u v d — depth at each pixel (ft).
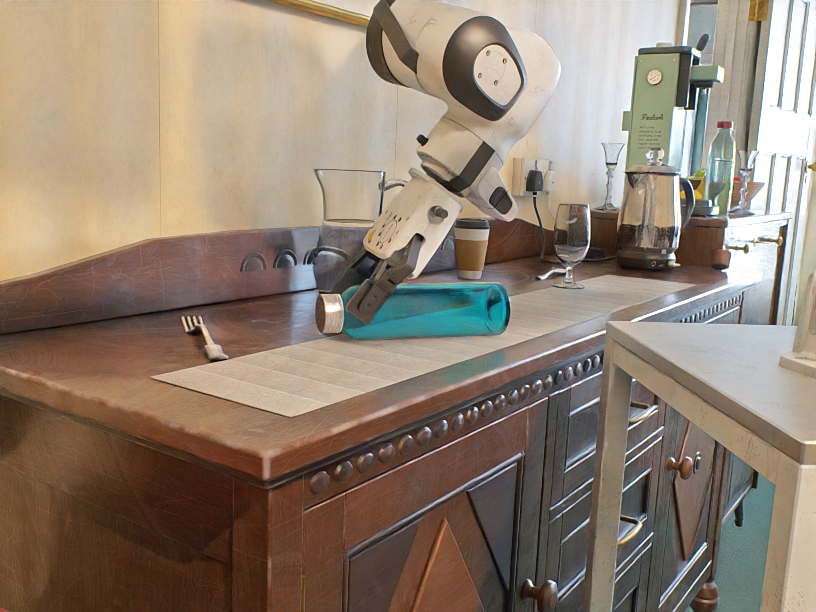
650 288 4.797
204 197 3.769
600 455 2.981
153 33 3.429
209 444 1.952
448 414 2.650
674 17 8.675
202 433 1.971
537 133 6.430
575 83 6.881
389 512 2.446
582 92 7.020
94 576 2.490
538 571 3.442
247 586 2.063
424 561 2.700
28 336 2.906
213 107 3.743
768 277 7.936
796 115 12.313
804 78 12.350
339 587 2.286
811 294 2.323
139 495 2.296
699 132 22.712
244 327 3.217
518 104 2.874
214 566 2.150
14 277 3.072
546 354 3.022
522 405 3.099
